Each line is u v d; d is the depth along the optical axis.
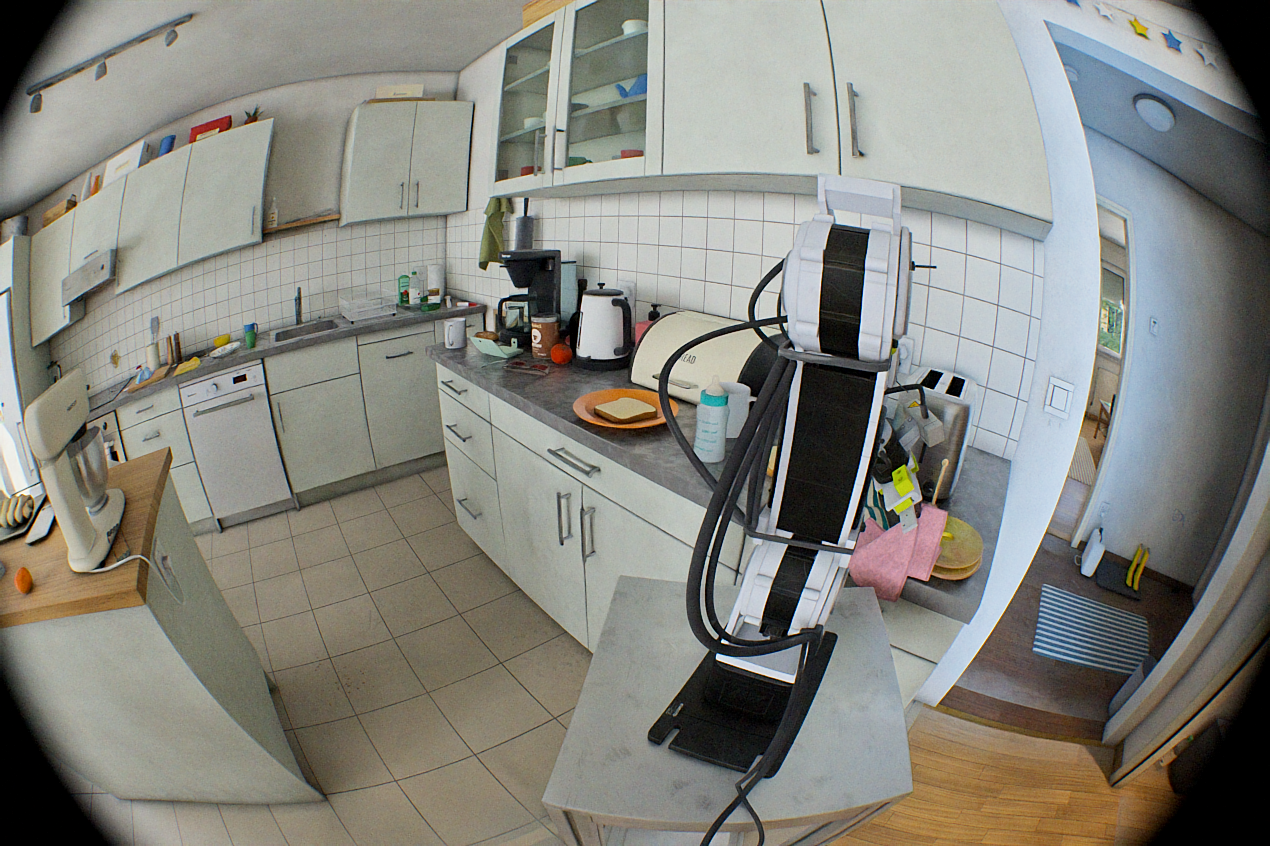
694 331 1.225
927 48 0.487
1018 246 0.721
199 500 1.508
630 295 1.700
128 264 0.958
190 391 1.406
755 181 1.005
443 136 2.262
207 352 1.716
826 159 0.749
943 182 0.590
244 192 1.515
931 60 0.495
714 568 0.227
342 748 0.826
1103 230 2.519
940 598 0.492
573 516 1.201
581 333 1.417
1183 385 0.665
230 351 1.625
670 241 1.522
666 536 0.953
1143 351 1.020
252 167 1.492
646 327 1.425
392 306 2.602
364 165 2.001
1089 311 0.589
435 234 2.767
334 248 2.312
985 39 0.367
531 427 1.258
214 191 1.351
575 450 1.126
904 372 1.040
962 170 0.552
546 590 1.442
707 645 0.230
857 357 0.265
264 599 1.346
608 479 1.055
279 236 2.016
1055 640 0.990
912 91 0.561
